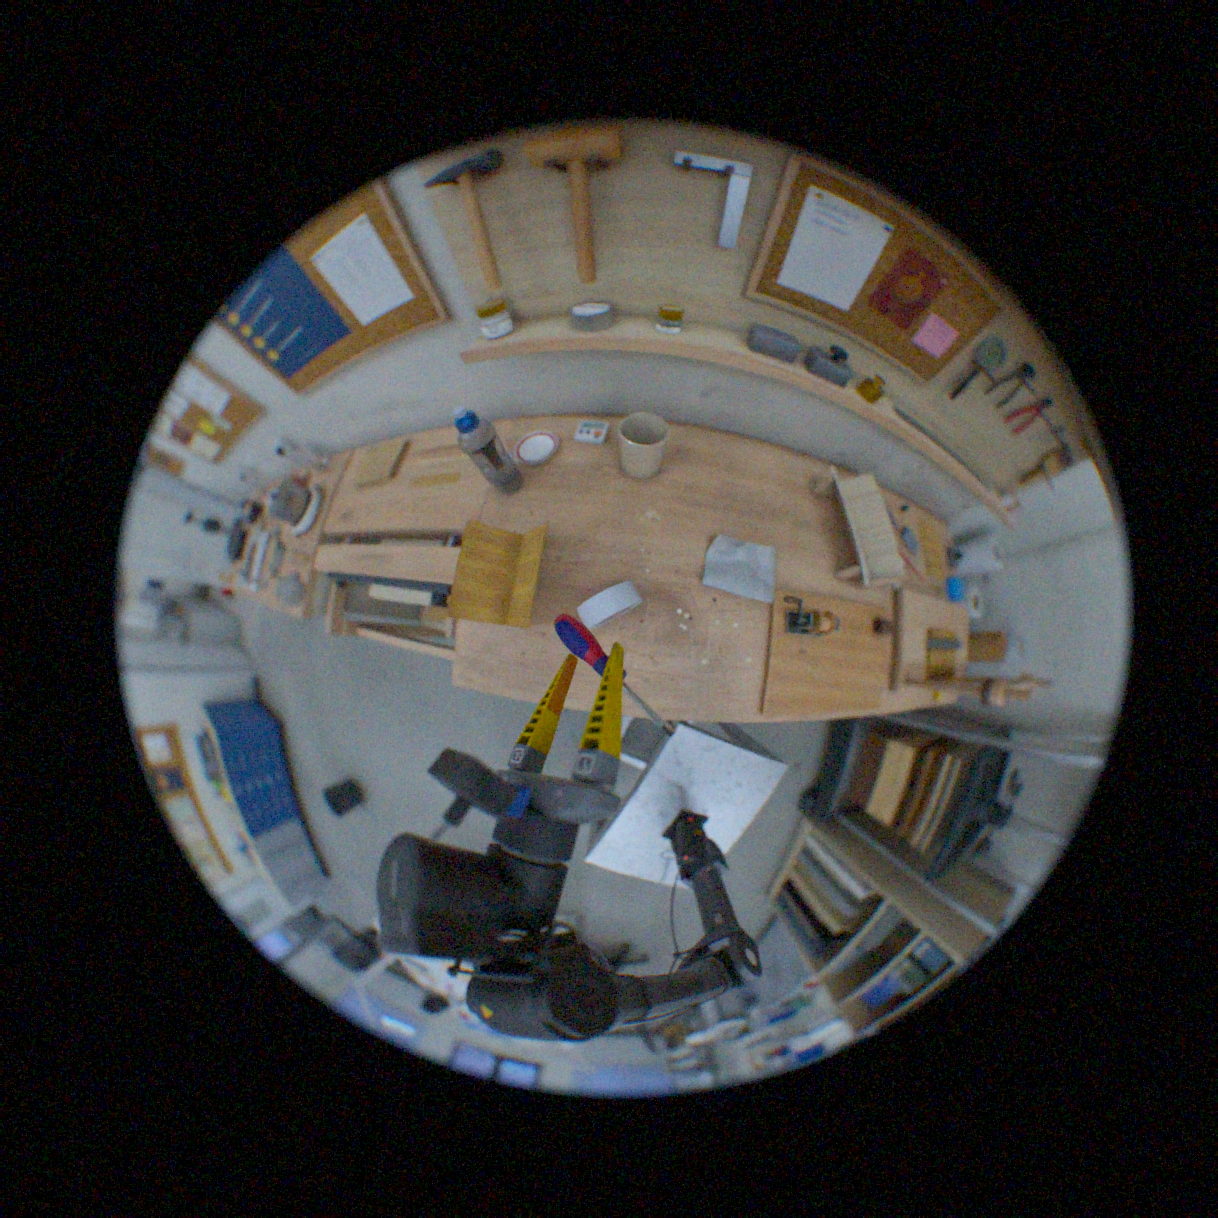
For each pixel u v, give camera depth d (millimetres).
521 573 485
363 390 374
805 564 547
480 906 68
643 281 219
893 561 462
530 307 267
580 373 457
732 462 576
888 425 279
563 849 126
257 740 882
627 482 567
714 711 511
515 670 519
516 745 208
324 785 1235
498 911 72
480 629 529
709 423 578
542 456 567
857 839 861
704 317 276
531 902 90
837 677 499
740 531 554
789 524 558
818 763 1323
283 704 1315
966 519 498
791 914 838
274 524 578
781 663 504
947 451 273
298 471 608
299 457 538
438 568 544
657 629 530
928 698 502
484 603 477
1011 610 483
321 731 1308
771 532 555
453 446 584
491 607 487
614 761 169
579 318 256
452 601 433
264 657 1365
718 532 554
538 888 99
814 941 540
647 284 225
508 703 1377
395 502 568
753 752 524
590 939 1114
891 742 870
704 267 177
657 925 1147
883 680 496
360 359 274
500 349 281
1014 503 229
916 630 484
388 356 302
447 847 90
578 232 116
